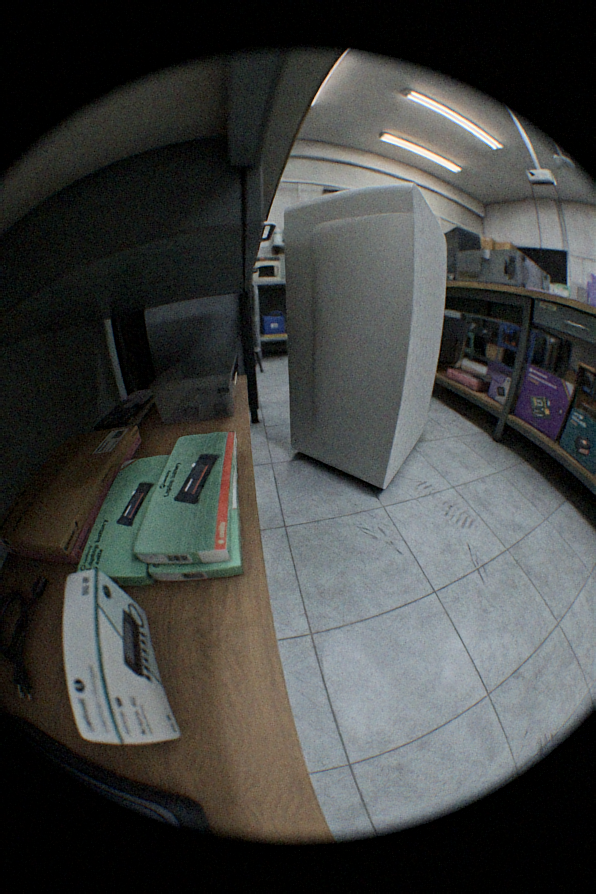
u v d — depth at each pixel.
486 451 0.905
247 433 0.591
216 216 0.140
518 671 0.191
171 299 0.656
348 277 0.481
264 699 0.145
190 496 0.323
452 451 0.918
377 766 0.121
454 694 0.216
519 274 0.578
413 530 0.596
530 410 0.759
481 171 0.962
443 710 0.194
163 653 0.175
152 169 0.091
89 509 0.311
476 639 0.305
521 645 0.242
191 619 0.218
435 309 0.608
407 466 0.845
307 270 0.541
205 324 1.066
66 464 0.387
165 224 0.132
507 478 0.735
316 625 0.402
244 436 0.579
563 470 0.720
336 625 0.400
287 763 0.080
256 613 0.232
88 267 0.133
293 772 0.070
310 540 0.595
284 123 0.076
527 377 0.742
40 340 0.406
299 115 0.064
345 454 0.740
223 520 0.287
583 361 1.380
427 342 0.613
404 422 0.640
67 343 0.545
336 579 0.495
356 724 0.213
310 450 0.840
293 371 0.737
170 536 0.261
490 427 1.108
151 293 0.427
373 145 1.228
